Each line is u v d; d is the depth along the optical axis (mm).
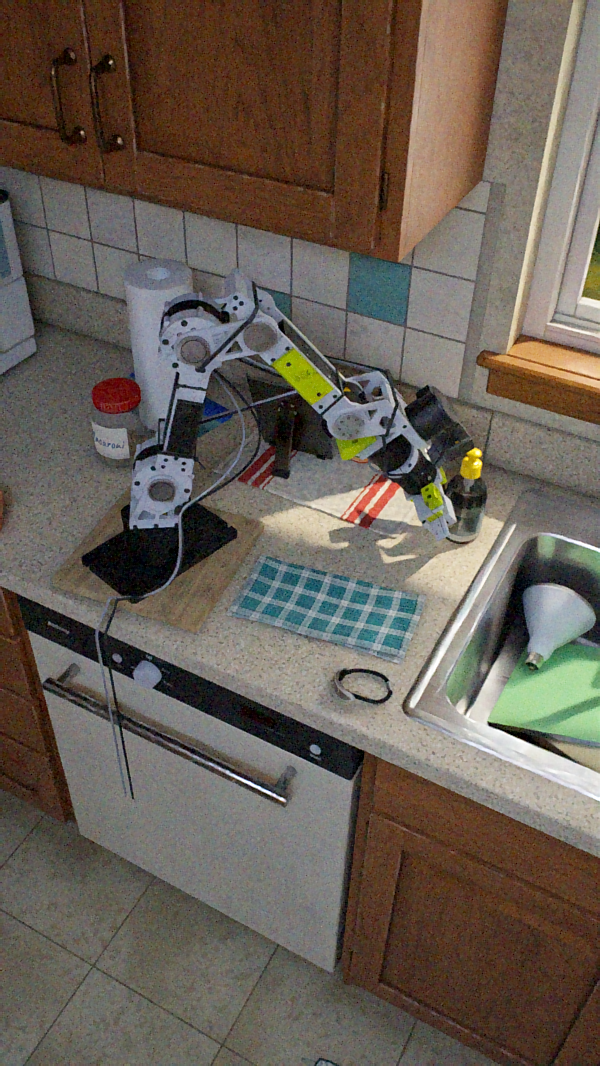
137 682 1432
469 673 1401
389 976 1678
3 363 1810
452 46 1081
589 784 1154
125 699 1539
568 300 1530
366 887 1512
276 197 1166
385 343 1602
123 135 1223
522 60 1239
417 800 1296
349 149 1081
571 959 1345
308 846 1529
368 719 1228
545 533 1496
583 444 1513
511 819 1217
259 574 1414
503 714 1405
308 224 1166
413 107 1039
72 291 1878
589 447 1510
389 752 1208
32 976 1881
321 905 1633
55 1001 1845
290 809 1486
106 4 1123
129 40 1146
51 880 2031
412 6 975
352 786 1366
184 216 1655
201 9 1070
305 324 1661
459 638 1330
